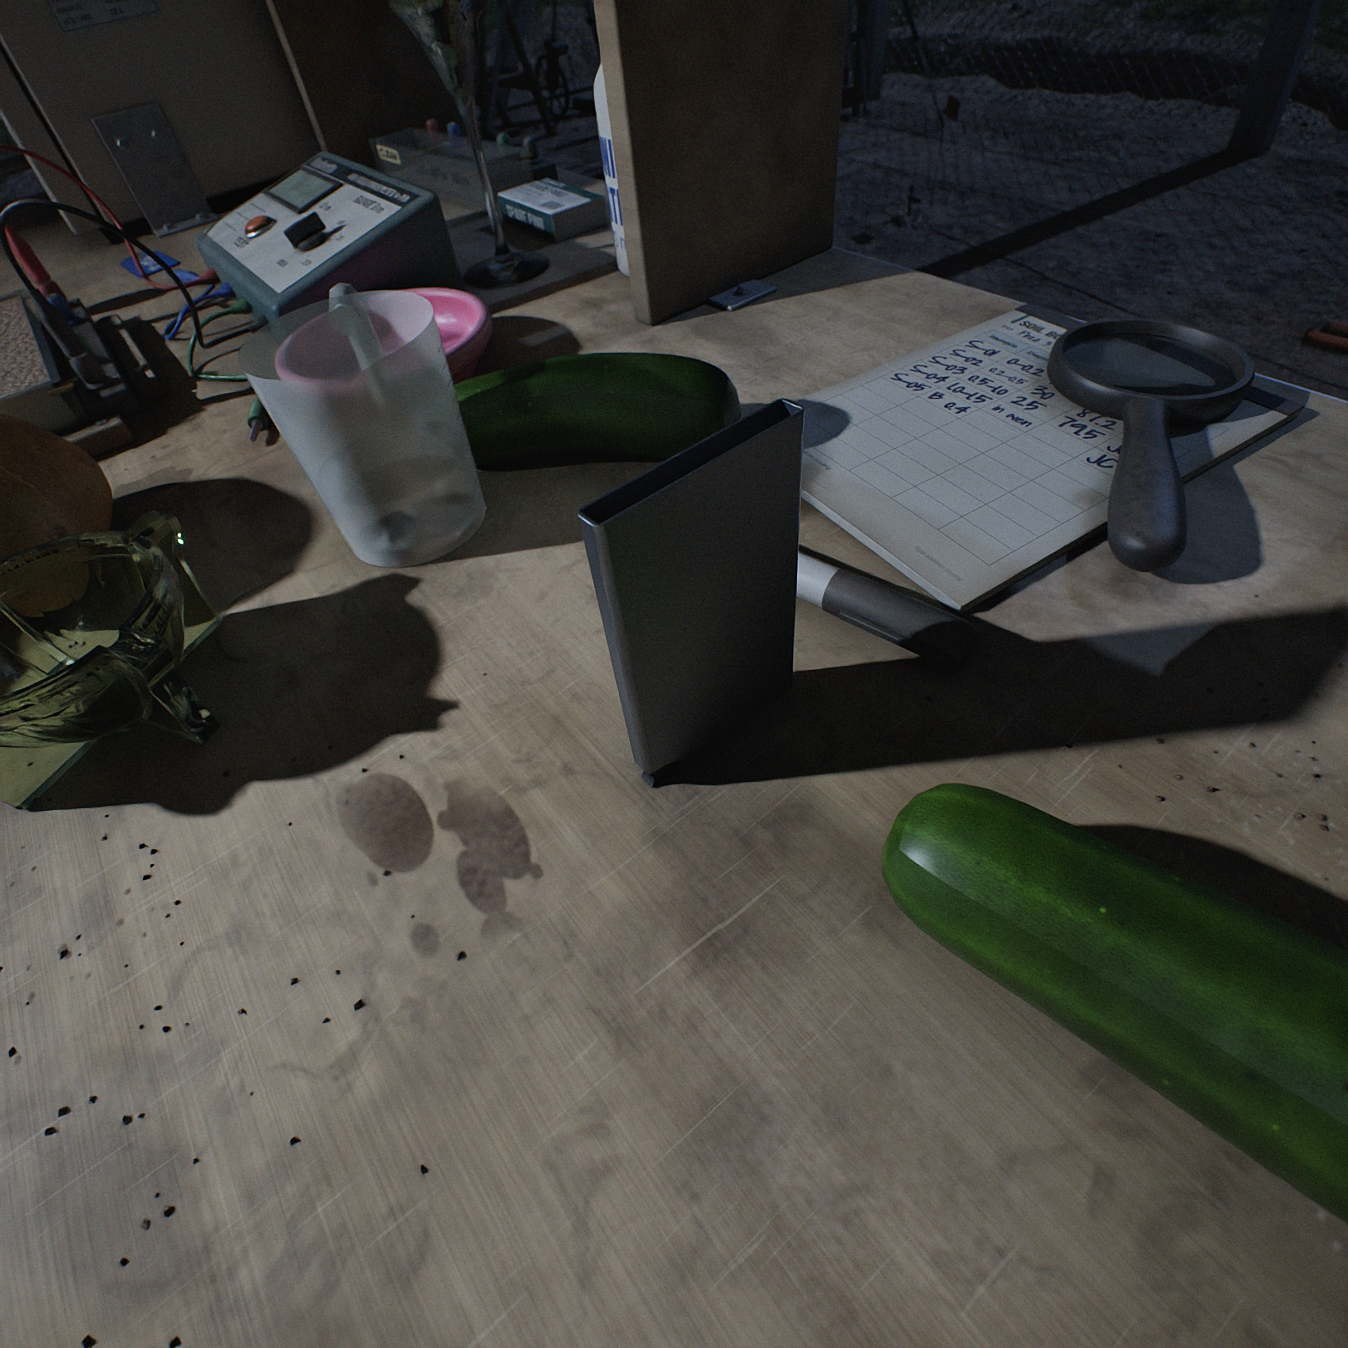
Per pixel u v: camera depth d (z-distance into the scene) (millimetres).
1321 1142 124
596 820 224
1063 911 151
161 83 671
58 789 254
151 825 240
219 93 700
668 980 190
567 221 567
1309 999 131
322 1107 178
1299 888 187
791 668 242
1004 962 159
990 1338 138
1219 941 141
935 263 2372
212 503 370
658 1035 181
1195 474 299
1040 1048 169
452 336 453
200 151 715
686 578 179
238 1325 151
